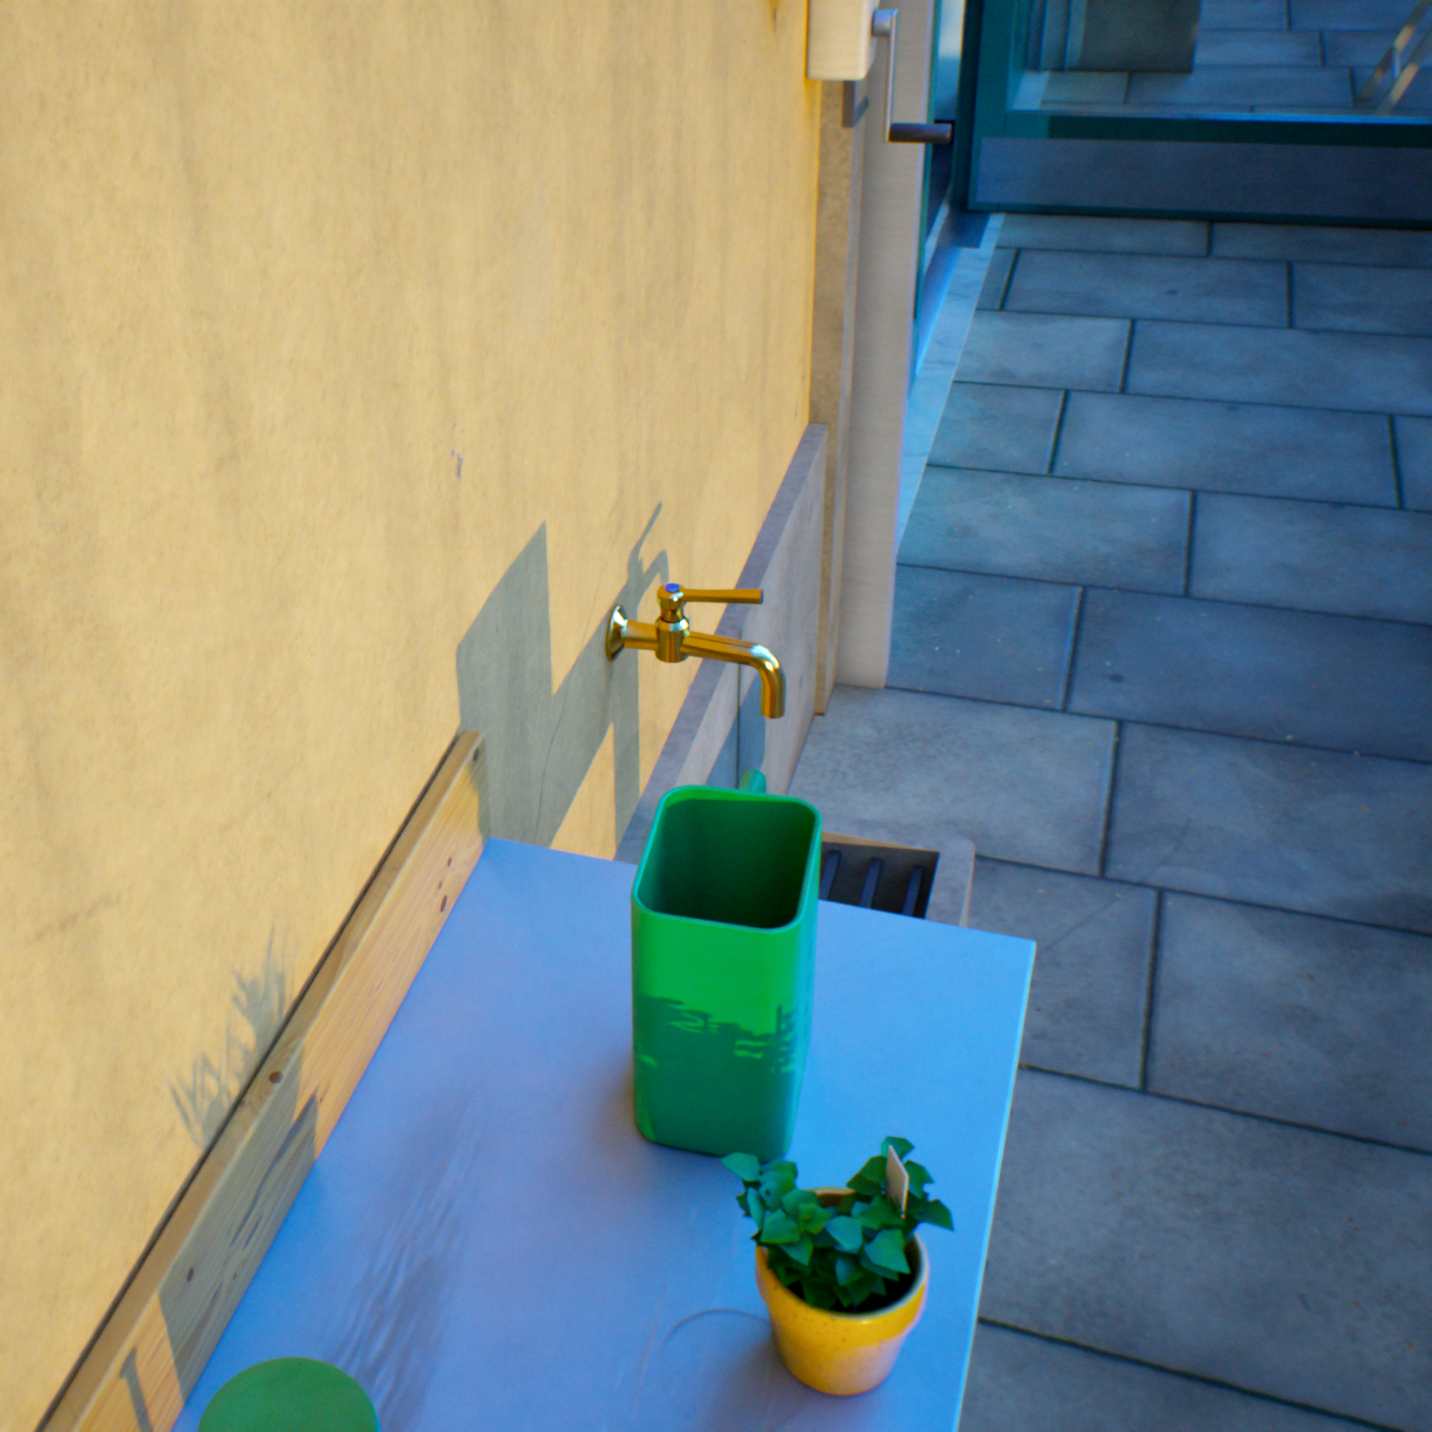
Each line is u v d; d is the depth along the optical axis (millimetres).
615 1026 1247
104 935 922
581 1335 1043
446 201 1227
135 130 848
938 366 3992
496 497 1407
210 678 994
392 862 1267
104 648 884
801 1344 971
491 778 1490
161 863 969
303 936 1164
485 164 1288
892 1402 984
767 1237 927
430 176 1195
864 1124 1148
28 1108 874
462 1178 1151
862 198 2610
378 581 1203
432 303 1228
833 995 1246
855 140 2499
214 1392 1040
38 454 808
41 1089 884
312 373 1065
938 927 1290
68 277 812
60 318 810
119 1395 955
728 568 2295
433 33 1167
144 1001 972
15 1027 854
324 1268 1105
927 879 2044
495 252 1331
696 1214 1105
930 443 3698
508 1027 1258
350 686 1182
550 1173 1146
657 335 1806
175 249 897
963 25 4562
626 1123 1173
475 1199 1136
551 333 1482
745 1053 1084
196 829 1003
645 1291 1063
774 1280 965
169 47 866
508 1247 1102
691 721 2111
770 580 2412
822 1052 1204
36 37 765
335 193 1061
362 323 1123
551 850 1413
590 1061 1222
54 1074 893
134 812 934
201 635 978
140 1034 973
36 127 774
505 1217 1121
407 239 1172
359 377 1130
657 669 1999
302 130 1010
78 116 802
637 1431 988
